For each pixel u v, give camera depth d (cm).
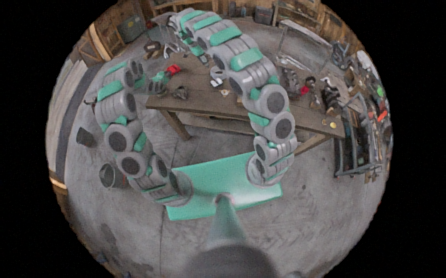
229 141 157.3
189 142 158.2
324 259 86.7
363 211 101.4
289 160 42.6
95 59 222.2
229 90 84.1
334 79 195.8
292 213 127.1
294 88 73.8
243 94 31.7
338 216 115.0
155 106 82.6
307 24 221.8
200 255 6.9
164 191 40.6
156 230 124.3
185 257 112.7
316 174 139.9
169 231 124.6
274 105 30.6
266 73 28.4
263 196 57.7
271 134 33.3
